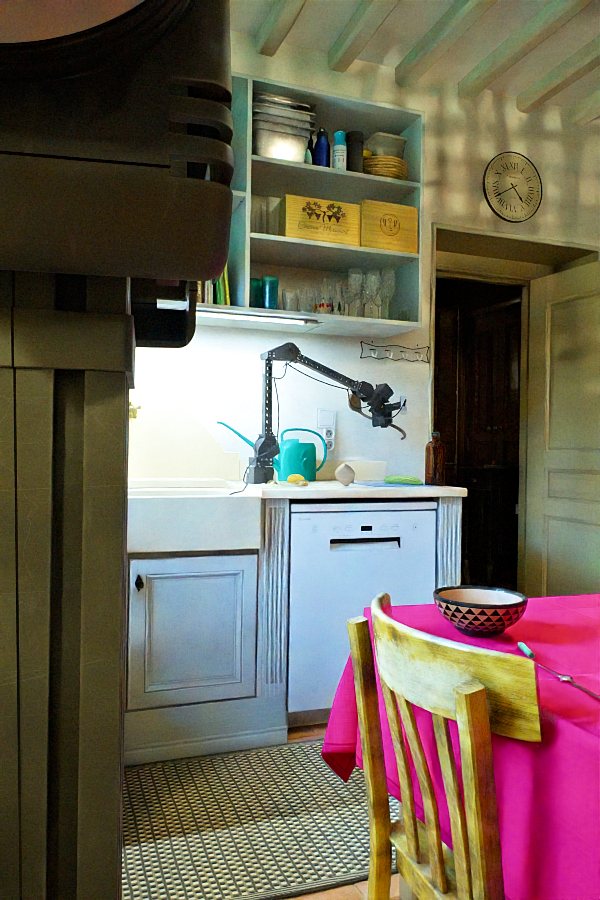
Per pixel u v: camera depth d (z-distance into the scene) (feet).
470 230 11.080
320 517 8.077
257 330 9.896
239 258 8.884
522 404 13.083
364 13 9.002
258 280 9.897
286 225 8.842
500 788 2.731
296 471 9.629
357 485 8.855
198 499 7.464
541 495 12.451
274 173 9.084
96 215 0.494
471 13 8.887
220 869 5.498
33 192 0.478
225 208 0.516
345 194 9.794
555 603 4.309
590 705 2.578
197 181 0.497
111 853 0.629
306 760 7.443
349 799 6.628
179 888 5.254
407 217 9.437
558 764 2.414
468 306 19.494
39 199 0.481
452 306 19.835
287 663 7.998
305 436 10.160
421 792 3.019
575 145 11.859
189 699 7.530
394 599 8.421
